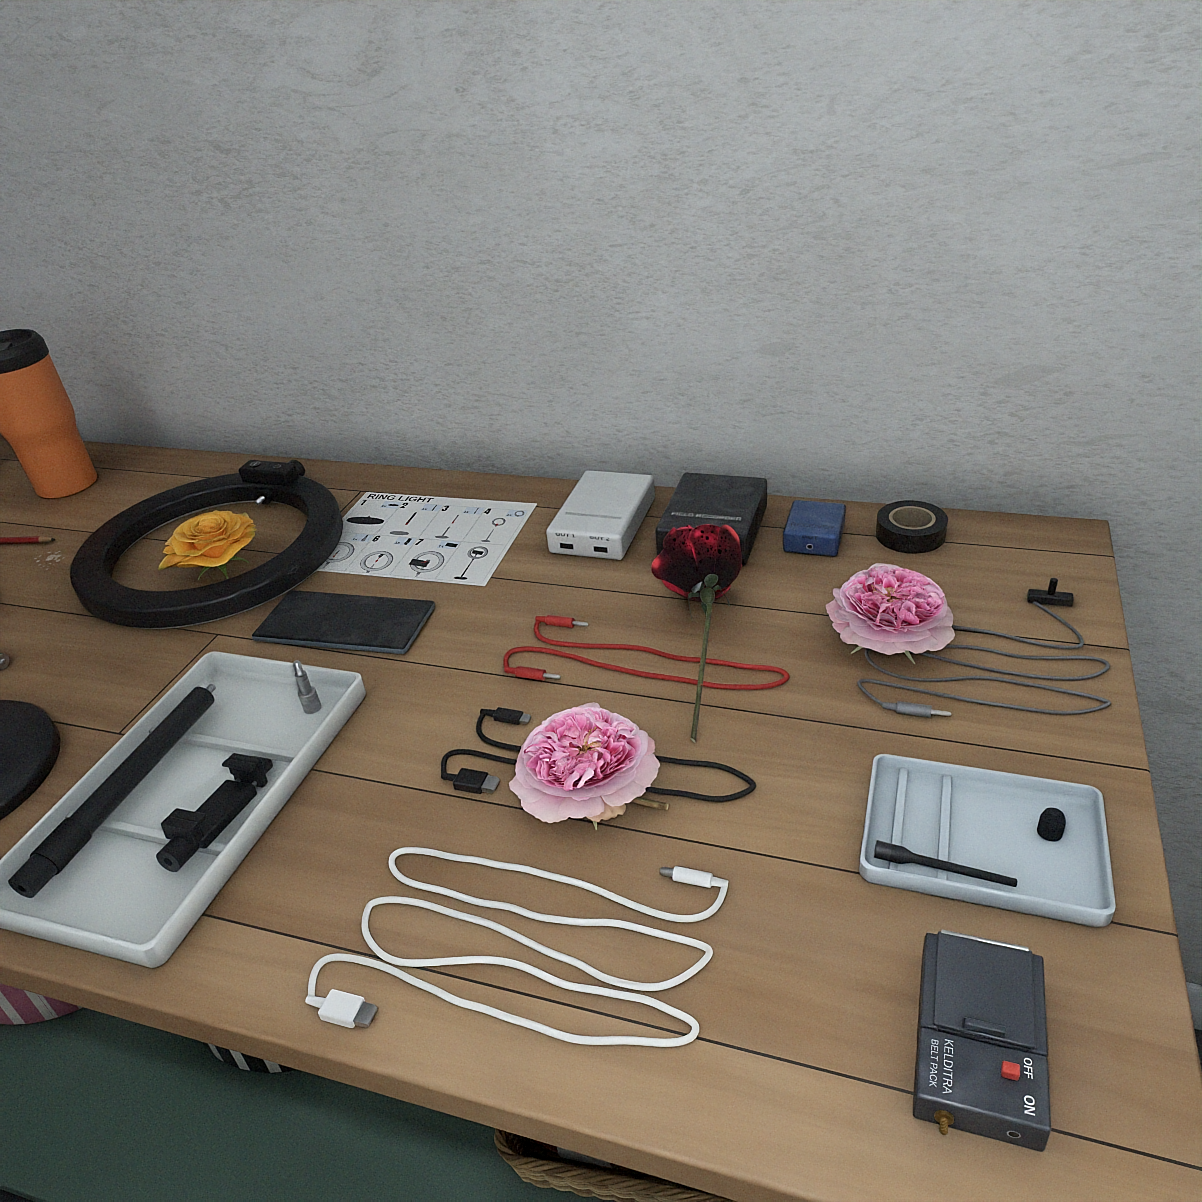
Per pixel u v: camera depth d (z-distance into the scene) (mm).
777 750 698
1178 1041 506
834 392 931
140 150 1012
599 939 585
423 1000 564
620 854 635
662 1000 550
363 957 587
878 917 580
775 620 820
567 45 827
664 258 907
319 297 1048
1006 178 784
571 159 881
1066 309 826
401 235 976
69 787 735
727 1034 530
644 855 633
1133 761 660
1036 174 776
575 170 885
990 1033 491
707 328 933
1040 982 515
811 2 755
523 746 682
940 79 759
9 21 974
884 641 752
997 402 889
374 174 947
